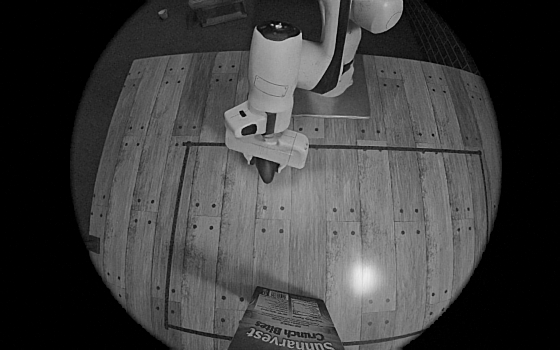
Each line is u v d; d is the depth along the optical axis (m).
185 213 0.586
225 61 0.739
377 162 0.622
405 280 0.524
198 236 0.568
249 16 1.831
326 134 0.650
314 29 1.765
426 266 0.533
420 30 1.642
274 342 0.286
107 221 0.579
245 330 0.304
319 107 0.663
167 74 0.731
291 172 0.617
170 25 1.841
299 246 0.558
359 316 0.502
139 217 0.583
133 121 0.677
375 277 0.530
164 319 0.499
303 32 1.754
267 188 0.604
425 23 1.538
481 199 0.581
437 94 0.692
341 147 0.637
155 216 0.584
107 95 1.620
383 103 0.680
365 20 0.352
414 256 0.542
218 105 0.685
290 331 0.329
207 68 0.732
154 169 0.625
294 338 0.308
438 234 0.557
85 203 1.344
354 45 0.479
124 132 0.666
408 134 0.647
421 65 0.730
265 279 0.535
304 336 0.319
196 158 0.634
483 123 0.660
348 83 0.666
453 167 0.613
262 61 0.274
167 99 0.698
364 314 0.503
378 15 0.327
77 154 1.464
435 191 0.593
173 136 0.656
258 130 0.353
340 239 0.561
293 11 1.843
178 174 0.620
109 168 0.629
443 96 0.690
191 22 1.837
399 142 0.639
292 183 0.607
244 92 0.698
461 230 0.556
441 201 0.584
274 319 0.364
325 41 0.303
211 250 0.557
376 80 0.707
